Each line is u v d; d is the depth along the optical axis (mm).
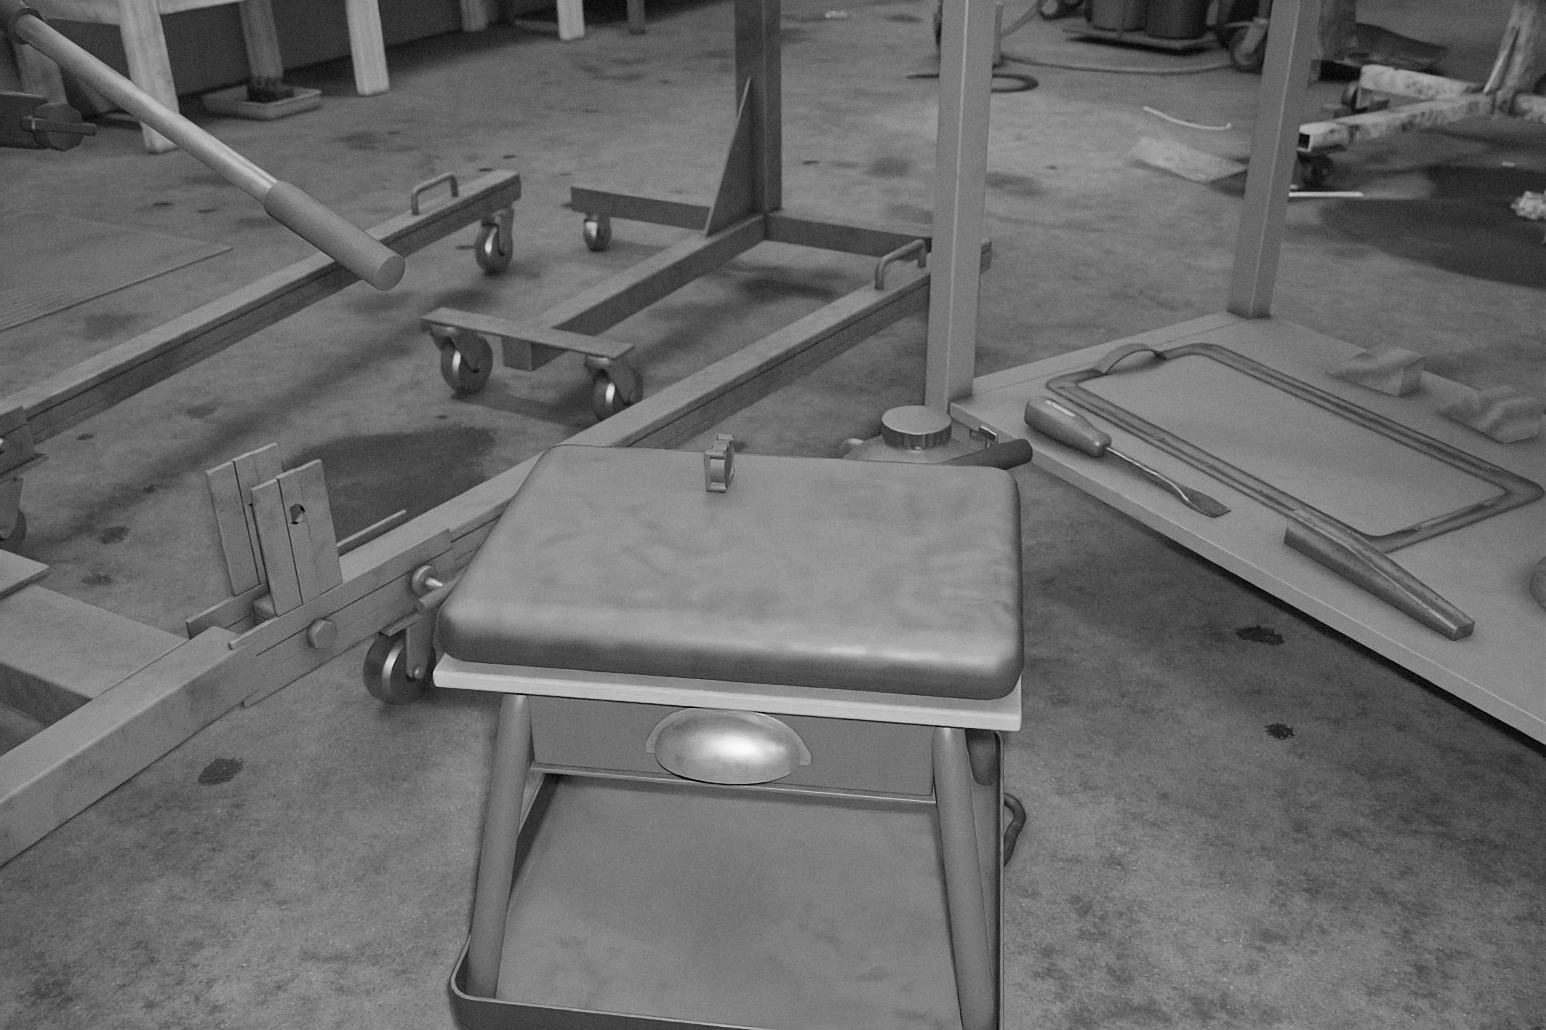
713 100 3940
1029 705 1408
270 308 2031
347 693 1438
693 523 919
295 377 2183
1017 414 1495
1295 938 1127
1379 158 3301
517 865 1053
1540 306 2408
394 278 999
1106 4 4602
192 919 1158
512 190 2588
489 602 837
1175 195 3040
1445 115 3193
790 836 1092
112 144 3550
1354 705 1403
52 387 1717
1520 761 1322
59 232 2863
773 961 979
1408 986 1082
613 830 1101
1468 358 2204
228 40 4150
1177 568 1643
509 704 879
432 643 1518
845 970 971
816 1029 926
